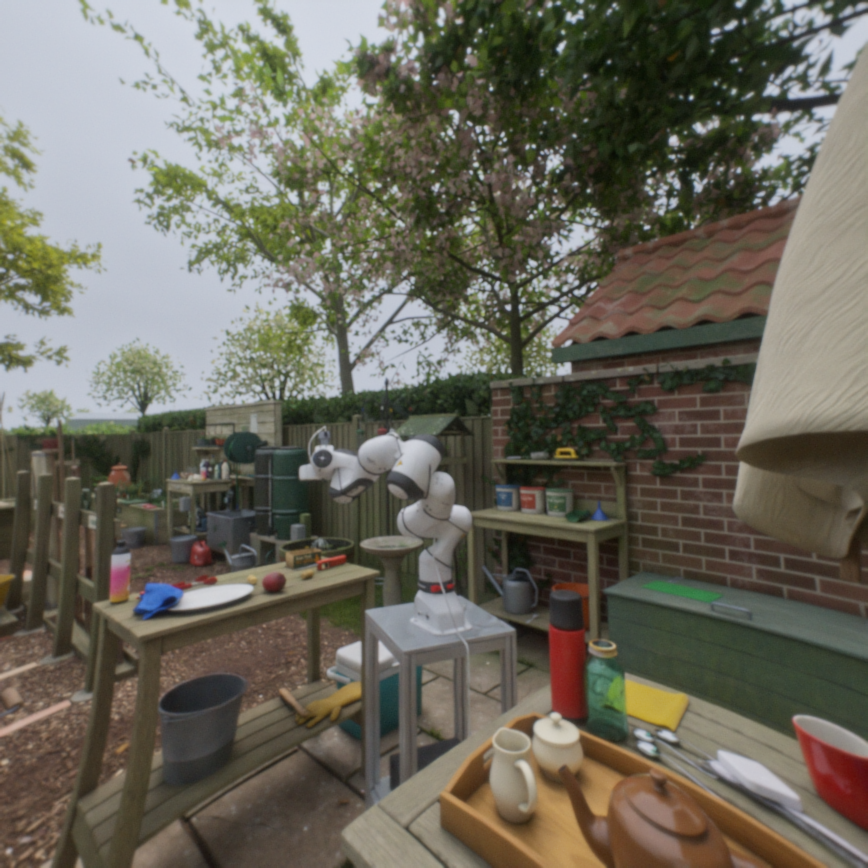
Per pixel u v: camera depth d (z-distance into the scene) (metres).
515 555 3.704
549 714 1.158
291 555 2.227
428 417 3.893
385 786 1.831
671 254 4.281
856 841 0.944
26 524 4.491
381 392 5.468
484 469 3.997
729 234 4.060
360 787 2.056
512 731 0.902
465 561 4.115
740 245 3.733
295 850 1.815
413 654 1.535
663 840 0.693
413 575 4.546
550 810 0.873
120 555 1.815
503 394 3.818
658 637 2.554
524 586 3.361
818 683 2.173
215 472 6.718
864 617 2.481
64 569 3.425
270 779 2.128
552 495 3.293
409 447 1.534
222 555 5.974
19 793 2.322
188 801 1.692
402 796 0.913
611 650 1.075
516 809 0.837
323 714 2.068
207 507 7.253
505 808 0.843
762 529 0.752
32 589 3.939
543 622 3.215
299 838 1.854
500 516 3.316
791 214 3.797
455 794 0.867
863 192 0.580
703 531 2.877
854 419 0.490
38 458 4.397
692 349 3.256
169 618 1.644
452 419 3.681
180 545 5.762
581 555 3.380
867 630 2.330
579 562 3.389
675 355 3.325
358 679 2.350
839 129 0.629
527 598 3.366
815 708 2.188
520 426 3.681
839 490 0.736
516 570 3.460
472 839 0.811
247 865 1.791
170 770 1.766
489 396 4.193
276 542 5.236
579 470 3.390
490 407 4.177
